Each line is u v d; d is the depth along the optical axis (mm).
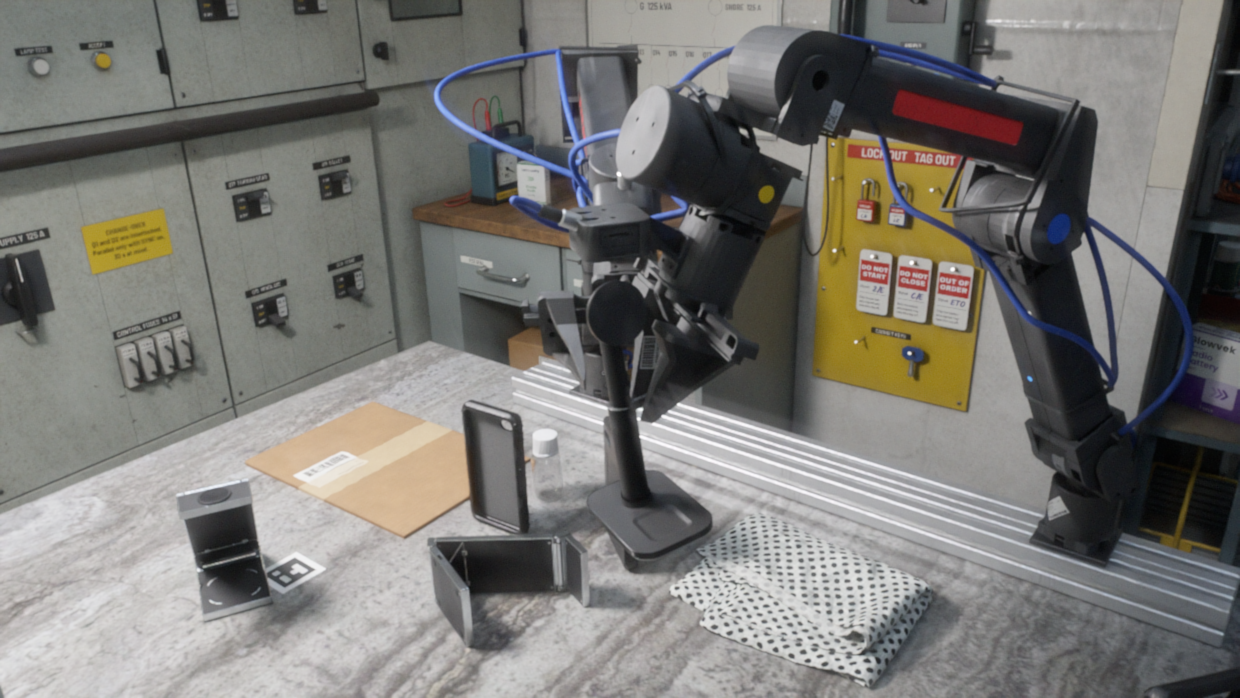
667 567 981
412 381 1427
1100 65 1707
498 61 998
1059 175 704
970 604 916
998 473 2074
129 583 975
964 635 874
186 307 1802
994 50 1801
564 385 1308
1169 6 1619
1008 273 763
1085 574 906
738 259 637
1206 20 1596
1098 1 1677
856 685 818
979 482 2107
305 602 940
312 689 827
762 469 1108
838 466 1085
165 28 1661
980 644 863
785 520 1057
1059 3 1713
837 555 953
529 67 2452
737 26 2076
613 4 2237
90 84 1576
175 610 933
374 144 2115
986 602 918
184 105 1718
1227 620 839
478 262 2143
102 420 1713
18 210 1527
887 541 1016
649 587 951
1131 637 867
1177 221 1719
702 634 883
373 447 1227
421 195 2261
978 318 1979
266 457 1209
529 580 941
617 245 613
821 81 622
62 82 1540
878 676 821
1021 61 1780
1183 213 1788
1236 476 2332
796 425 2337
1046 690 808
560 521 1065
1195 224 1783
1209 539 2267
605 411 1239
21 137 1516
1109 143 1740
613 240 611
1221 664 832
